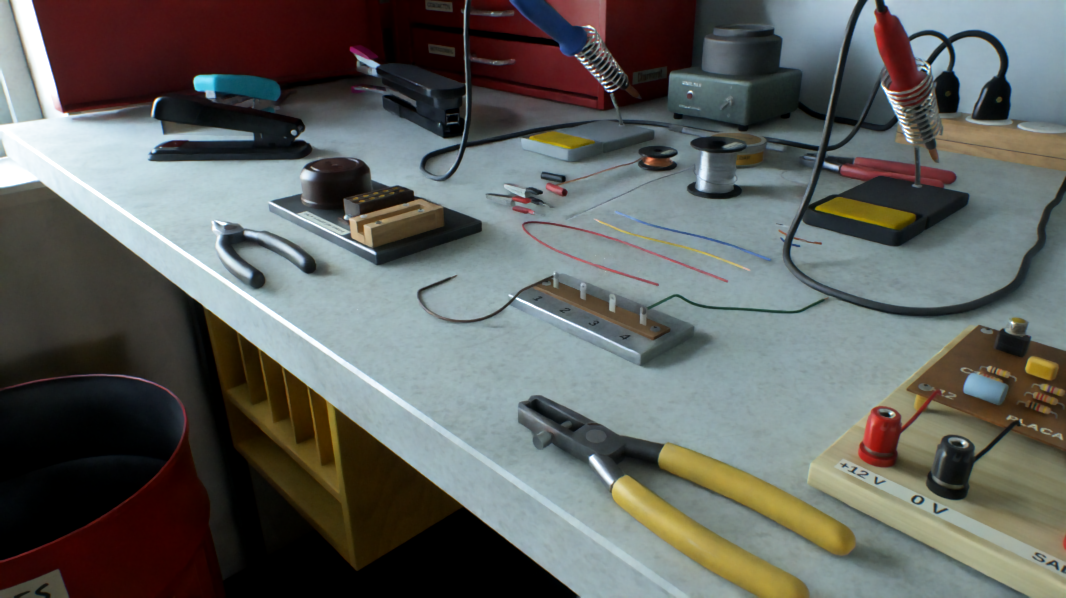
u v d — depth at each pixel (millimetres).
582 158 810
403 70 981
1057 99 834
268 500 1494
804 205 545
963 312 480
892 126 892
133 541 840
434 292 515
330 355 443
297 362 482
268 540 1524
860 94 984
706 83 924
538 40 1320
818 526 295
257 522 1388
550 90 1095
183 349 1281
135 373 1238
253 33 1154
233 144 835
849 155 814
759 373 417
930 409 358
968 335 398
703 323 470
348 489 989
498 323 473
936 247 578
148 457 1105
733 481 319
